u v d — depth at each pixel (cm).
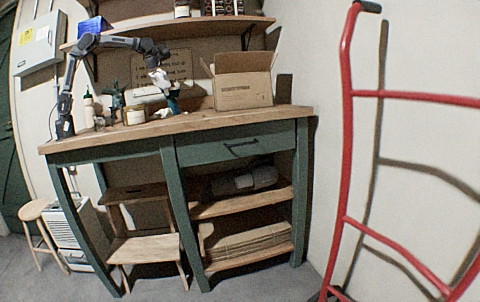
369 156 54.9
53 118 87.8
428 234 32.0
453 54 22.9
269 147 76.3
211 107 114.4
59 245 72.2
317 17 66.2
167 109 81.3
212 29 95.7
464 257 18.8
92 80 93.1
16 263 55.9
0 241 64.1
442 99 18.2
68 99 57.0
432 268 27.7
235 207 81.5
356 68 54.6
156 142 64.6
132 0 90.1
